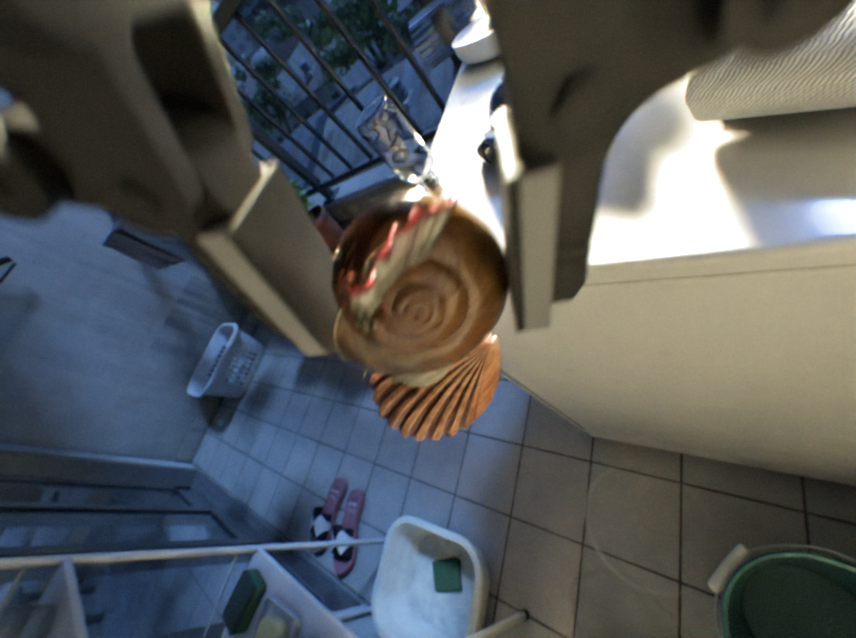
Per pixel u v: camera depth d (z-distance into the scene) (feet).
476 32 1.337
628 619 2.443
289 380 6.555
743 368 0.954
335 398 5.492
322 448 5.153
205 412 7.667
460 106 1.361
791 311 0.663
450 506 3.583
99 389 6.367
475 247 0.219
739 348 0.853
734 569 1.775
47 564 1.795
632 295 0.756
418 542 3.568
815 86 0.498
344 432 5.023
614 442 2.966
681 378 1.150
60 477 5.588
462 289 0.225
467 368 0.324
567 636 2.596
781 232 0.542
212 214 0.176
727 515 2.380
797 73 0.501
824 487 2.183
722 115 0.613
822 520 2.131
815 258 0.527
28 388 5.707
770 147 0.607
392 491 4.086
